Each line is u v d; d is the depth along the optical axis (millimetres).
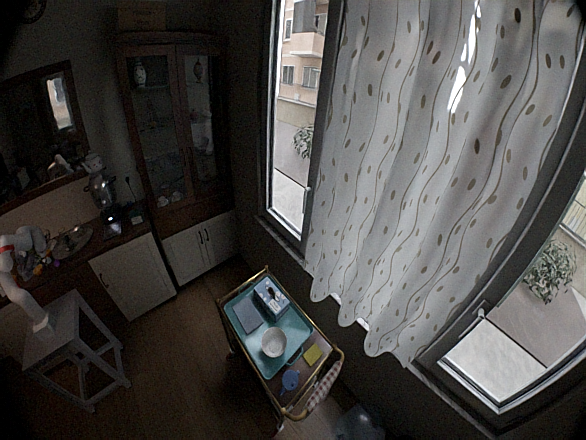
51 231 873
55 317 633
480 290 511
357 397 1247
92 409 768
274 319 999
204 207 1571
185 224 1490
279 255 1454
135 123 925
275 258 1523
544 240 318
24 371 366
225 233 1877
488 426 517
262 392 1078
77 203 1003
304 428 1113
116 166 1173
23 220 665
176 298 1702
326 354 914
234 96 1267
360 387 1176
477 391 567
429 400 748
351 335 1078
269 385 773
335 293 1068
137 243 1166
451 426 667
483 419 546
